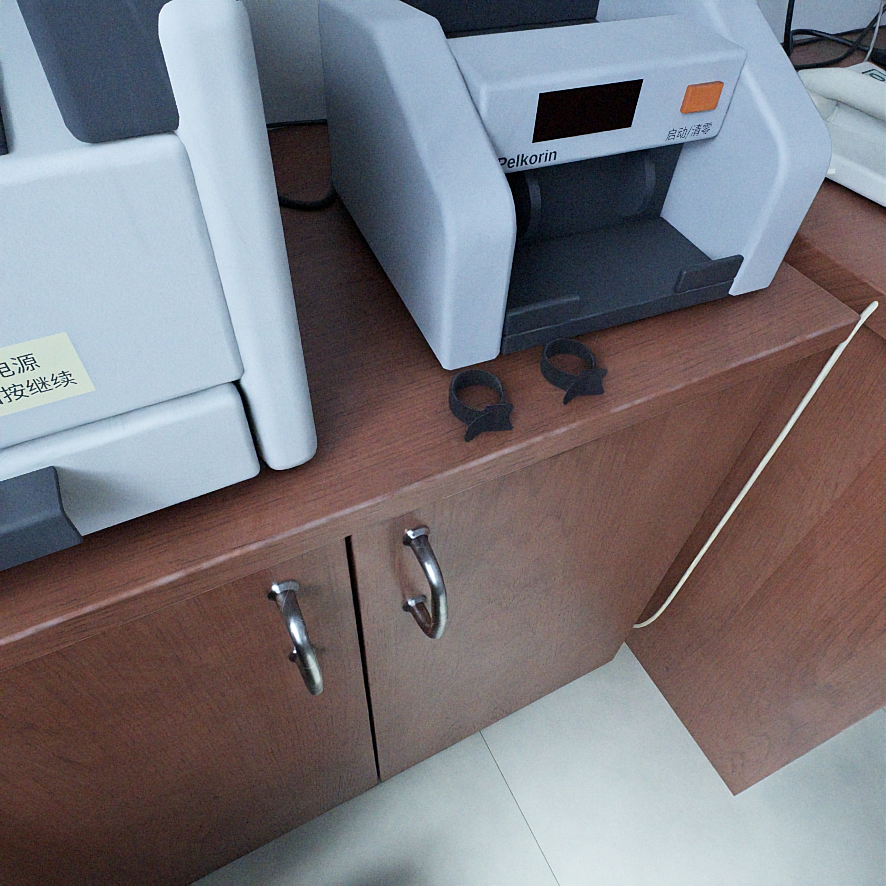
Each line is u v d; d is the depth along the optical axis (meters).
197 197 0.227
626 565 0.706
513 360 0.429
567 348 0.432
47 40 0.179
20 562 0.267
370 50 0.370
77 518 0.299
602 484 0.527
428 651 0.613
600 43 0.395
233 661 0.451
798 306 0.481
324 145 0.613
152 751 0.493
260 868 0.870
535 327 0.415
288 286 0.270
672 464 0.565
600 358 0.434
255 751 0.590
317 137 0.623
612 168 0.461
